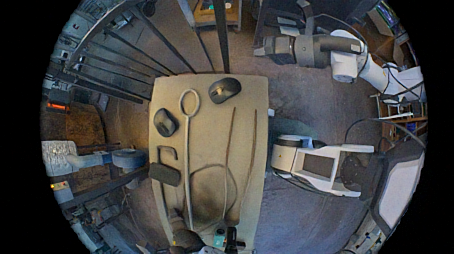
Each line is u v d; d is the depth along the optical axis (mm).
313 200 1042
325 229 987
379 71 123
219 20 209
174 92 374
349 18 378
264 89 373
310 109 1112
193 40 1171
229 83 338
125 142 1098
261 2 594
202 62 1149
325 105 1114
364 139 1080
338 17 446
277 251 979
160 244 981
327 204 1029
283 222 1027
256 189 352
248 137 363
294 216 1031
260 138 363
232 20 899
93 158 445
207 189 353
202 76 377
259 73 1137
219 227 341
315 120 1104
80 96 883
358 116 1103
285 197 1053
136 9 135
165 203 342
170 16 1217
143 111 1112
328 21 549
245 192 326
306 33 211
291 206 1043
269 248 990
